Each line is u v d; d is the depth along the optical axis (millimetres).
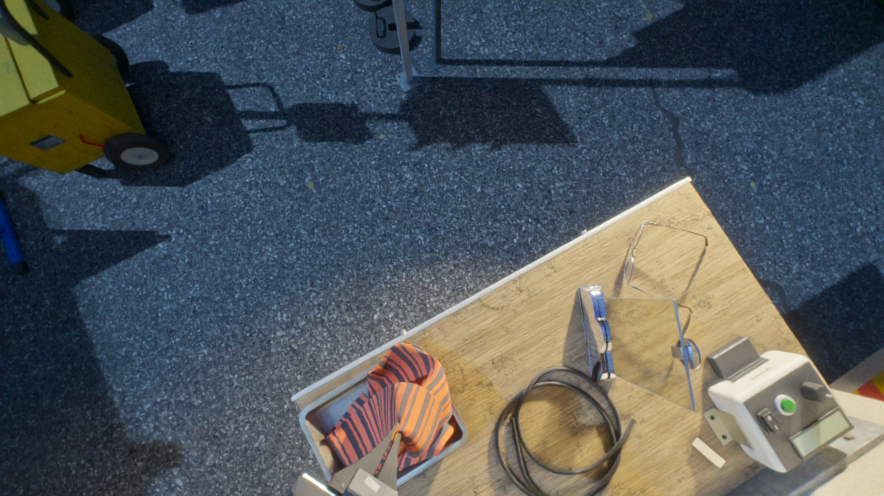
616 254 573
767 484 499
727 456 524
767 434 470
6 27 1036
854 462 477
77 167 1360
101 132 1274
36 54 1090
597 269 568
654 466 521
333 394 501
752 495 495
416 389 431
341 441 507
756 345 551
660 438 528
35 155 1228
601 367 518
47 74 1079
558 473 512
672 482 518
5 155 1174
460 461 520
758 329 555
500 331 551
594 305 532
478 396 535
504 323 553
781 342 552
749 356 531
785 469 467
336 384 536
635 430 529
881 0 1645
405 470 495
